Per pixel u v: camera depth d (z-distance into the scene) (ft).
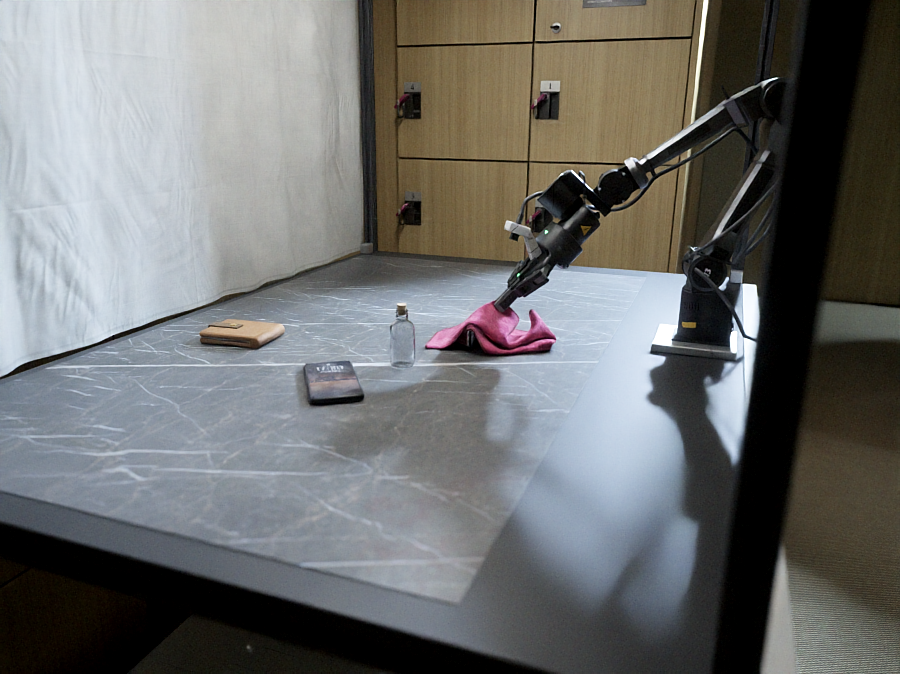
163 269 4.637
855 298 16.552
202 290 4.983
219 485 2.565
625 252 7.352
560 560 2.150
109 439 2.923
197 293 4.938
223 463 2.727
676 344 4.053
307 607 1.948
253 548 2.193
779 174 1.264
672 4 6.608
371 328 4.476
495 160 7.634
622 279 5.890
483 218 7.787
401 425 3.072
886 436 9.623
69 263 3.942
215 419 3.120
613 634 1.846
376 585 2.029
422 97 7.665
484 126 7.515
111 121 4.144
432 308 4.955
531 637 1.832
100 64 4.038
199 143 4.835
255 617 2.101
